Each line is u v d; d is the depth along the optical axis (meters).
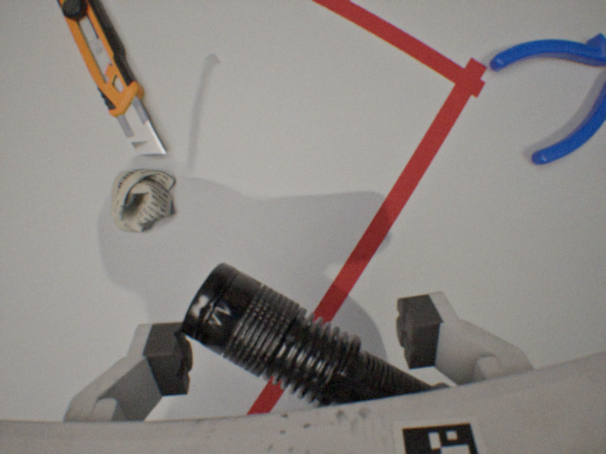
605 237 0.276
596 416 0.074
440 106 0.279
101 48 0.278
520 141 0.276
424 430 0.078
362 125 0.283
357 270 0.288
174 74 0.289
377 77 0.280
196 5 0.285
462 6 0.273
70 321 0.304
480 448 0.072
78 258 0.301
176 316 0.298
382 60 0.279
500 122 0.277
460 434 0.076
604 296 0.278
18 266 0.305
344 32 0.280
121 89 0.280
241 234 0.292
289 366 0.121
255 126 0.287
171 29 0.287
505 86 0.275
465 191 0.281
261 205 0.290
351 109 0.283
